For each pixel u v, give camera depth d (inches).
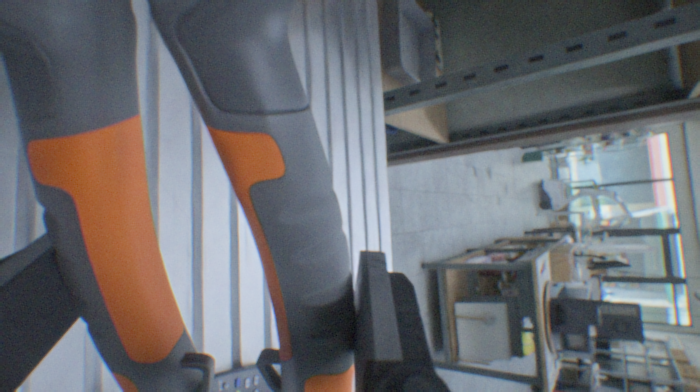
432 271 112.17
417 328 3.13
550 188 291.51
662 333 321.00
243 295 14.04
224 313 13.29
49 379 9.10
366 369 2.66
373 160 22.90
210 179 13.34
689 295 316.75
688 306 317.71
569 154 359.87
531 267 89.70
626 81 34.12
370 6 24.45
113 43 2.56
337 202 3.10
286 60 2.55
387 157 47.98
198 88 2.44
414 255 103.11
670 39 18.62
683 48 29.49
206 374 3.99
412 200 105.36
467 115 42.41
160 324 3.69
